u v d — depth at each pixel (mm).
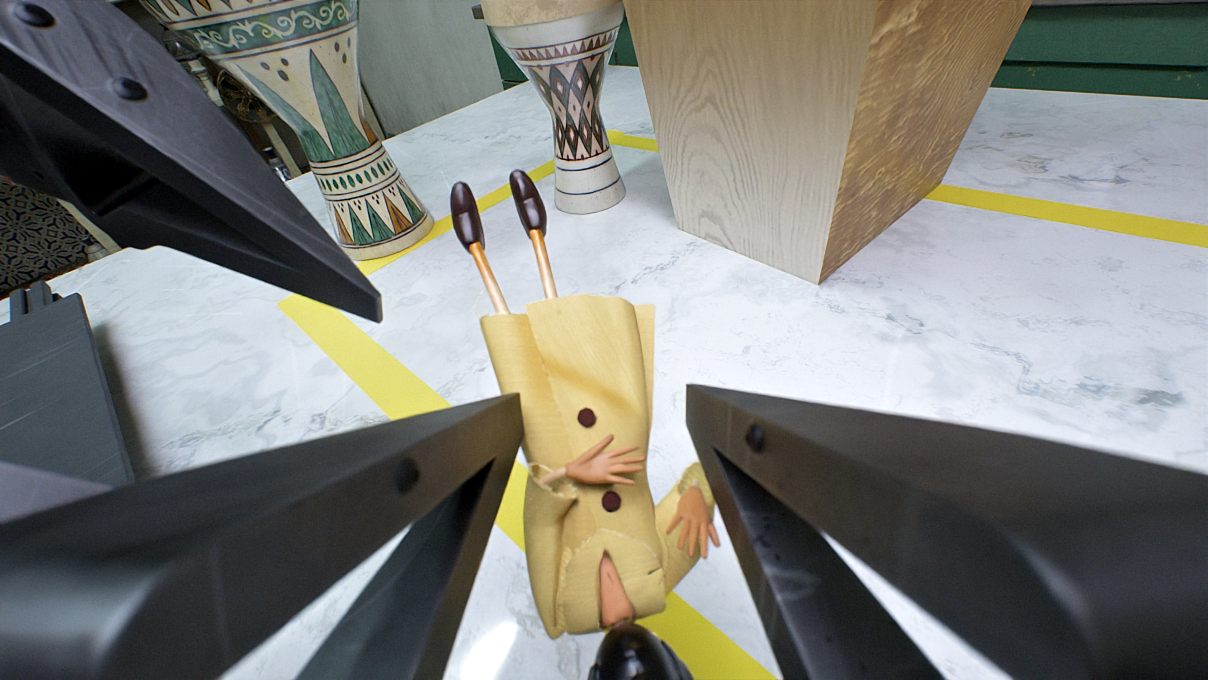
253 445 333
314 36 378
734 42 287
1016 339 301
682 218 444
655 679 76
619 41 1004
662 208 496
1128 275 327
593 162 486
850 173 299
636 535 93
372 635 61
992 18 321
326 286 101
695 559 97
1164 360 274
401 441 58
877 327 326
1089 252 349
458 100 2270
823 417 58
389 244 504
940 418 268
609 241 464
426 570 68
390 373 368
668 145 392
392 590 65
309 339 418
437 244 513
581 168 487
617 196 515
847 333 326
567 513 97
